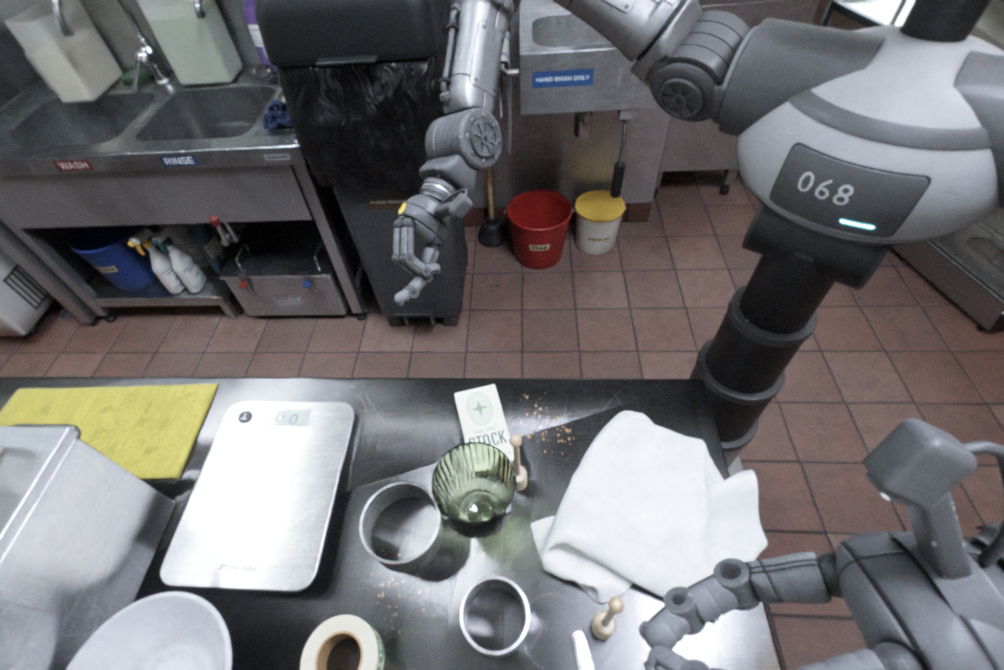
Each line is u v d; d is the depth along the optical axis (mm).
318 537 531
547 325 1896
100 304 2010
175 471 606
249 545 531
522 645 470
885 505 1393
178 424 649
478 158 505
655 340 1812
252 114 1723
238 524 547
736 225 2159
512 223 1939
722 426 872
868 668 137
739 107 510
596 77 1400
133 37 1710
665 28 521
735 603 186
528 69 1394
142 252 1797
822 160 452
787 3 1677
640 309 1909
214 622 454
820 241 581
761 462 1501
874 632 147
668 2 512
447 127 503
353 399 658
